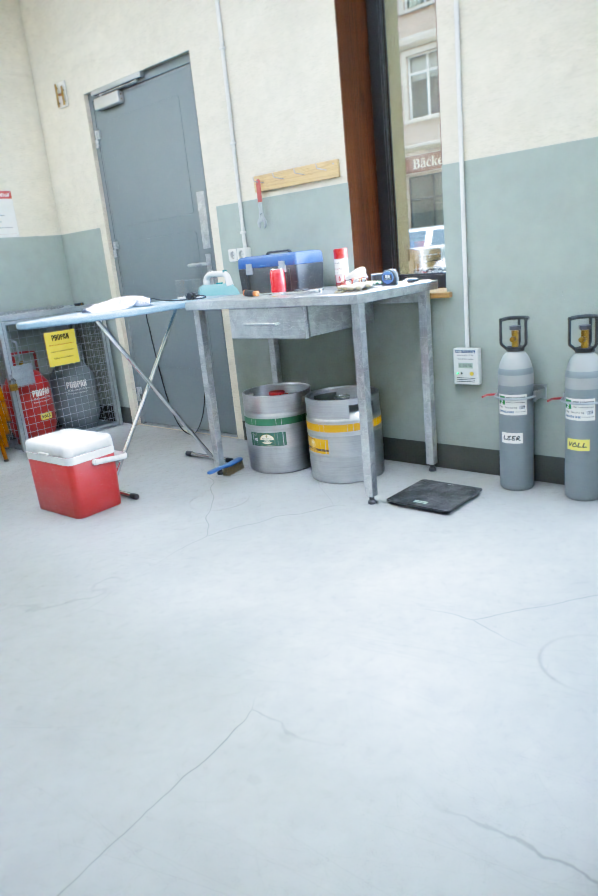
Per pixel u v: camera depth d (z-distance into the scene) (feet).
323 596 7.194
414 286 9.667
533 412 9.407
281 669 5.990
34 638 6.932
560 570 7.240
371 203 11.183
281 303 9.604
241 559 8.290
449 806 4.359
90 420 16.033
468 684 5.535
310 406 10.580
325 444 10.532
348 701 5.475
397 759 4.803
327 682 5.744
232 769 4.865
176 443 14.110
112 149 14.372
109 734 5.367
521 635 6.138
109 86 13.723
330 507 9.695
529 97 8.622
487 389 10.051
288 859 4.092
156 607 7.318
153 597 7.549
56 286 16.305
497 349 9.785
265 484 10.970
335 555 8.140
